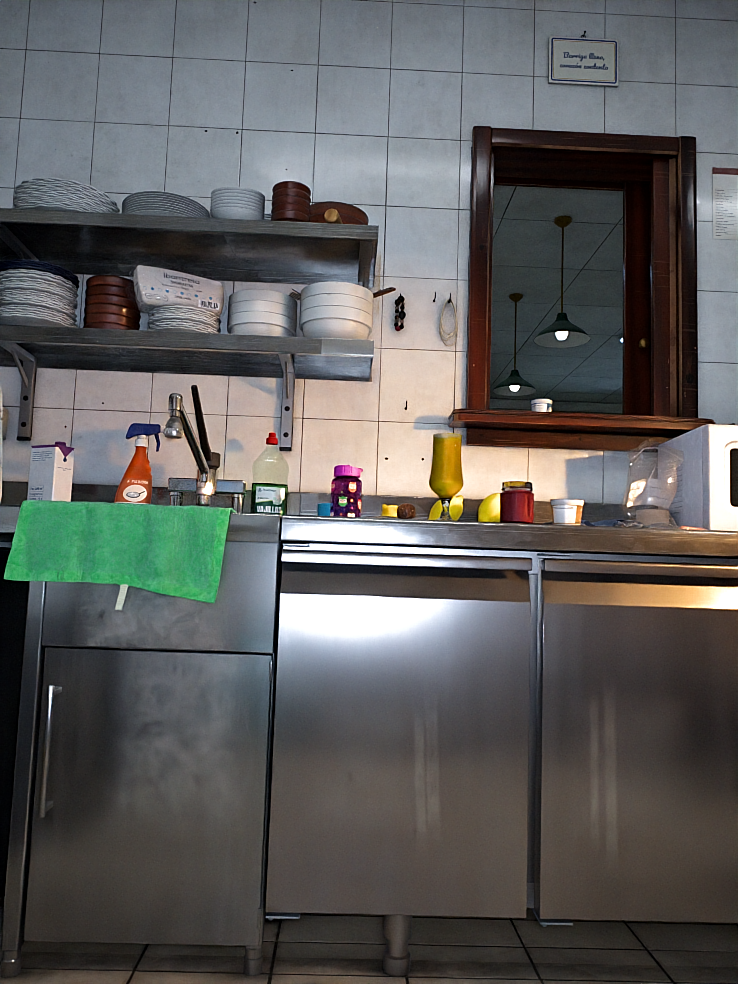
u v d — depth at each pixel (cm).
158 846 144.0
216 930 142.9
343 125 220.0
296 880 143.2
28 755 144.3
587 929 168.6
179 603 147.8
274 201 187.7
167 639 147.1
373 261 206.2
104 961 147.7
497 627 148.8
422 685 147.3
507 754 146.6
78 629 146.8
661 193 222.1
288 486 209.5
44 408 209.6
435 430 212.2
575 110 222.5
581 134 219.7
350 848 144.0
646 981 147.6
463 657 148.1
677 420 204.0
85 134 217.5
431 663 147.8
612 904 144.5
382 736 146.2
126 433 209.6
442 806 145.3
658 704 148.3
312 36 222.3
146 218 183.5
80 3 221.2
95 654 147.0
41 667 147.1
